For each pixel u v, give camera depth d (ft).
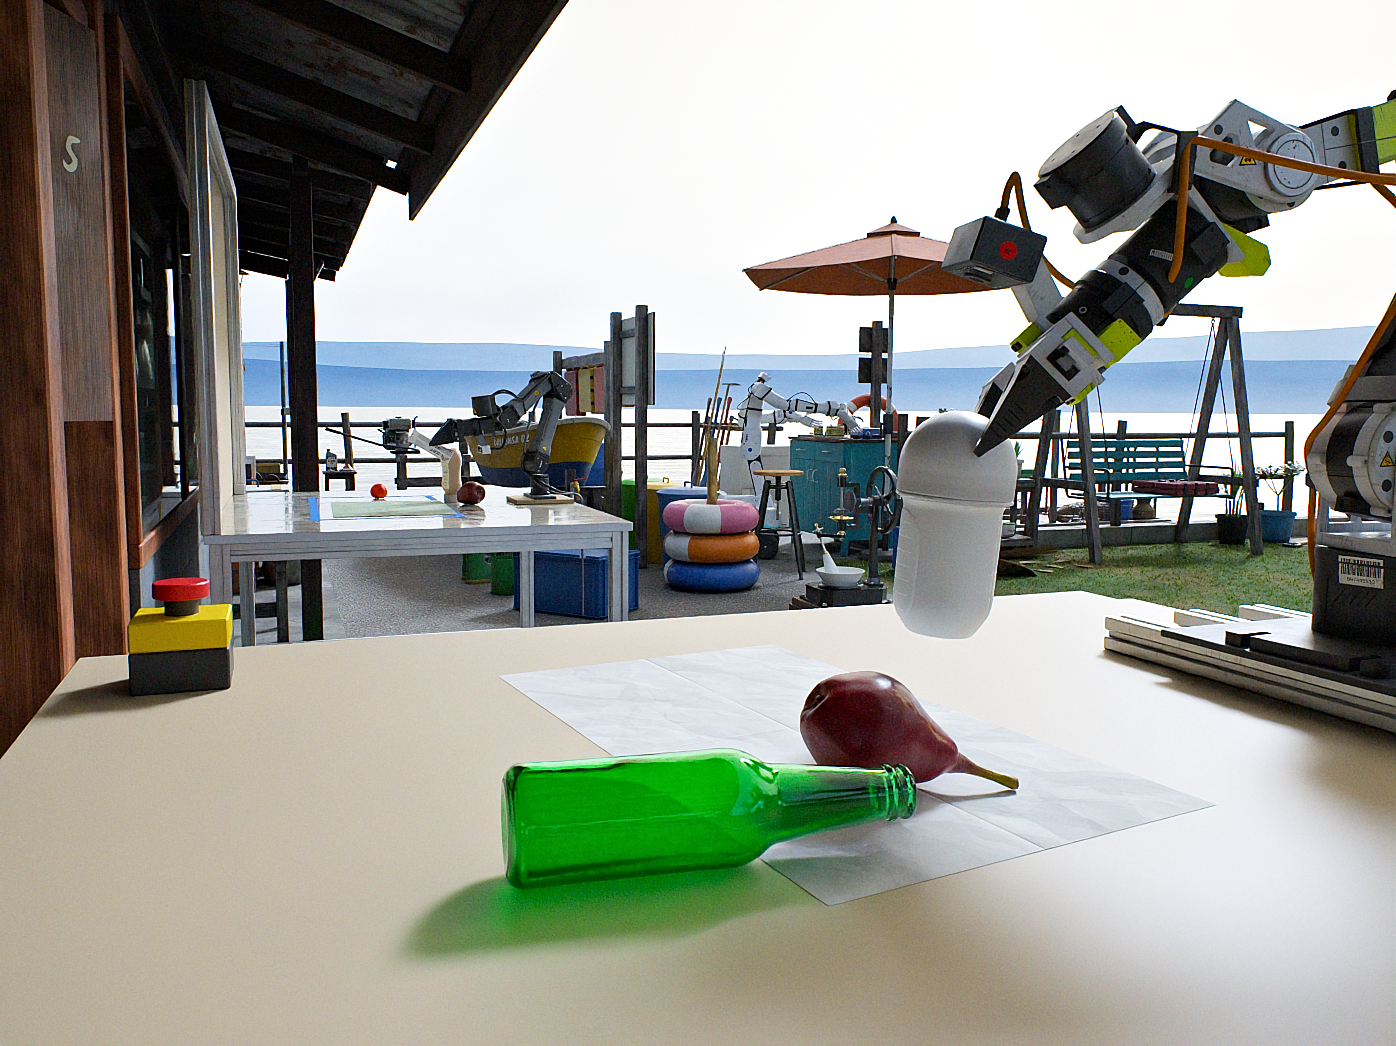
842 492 18.462
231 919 1.476
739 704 2.571
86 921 1.467
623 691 2.680
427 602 19.859
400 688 2.694
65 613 5.191
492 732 2.336
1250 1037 1.217
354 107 12.735
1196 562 26.057
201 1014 1.246
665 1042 1.198
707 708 2.534
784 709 2.531
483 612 18.936
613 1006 1.270
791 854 1.706
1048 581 22.939
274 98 14.329
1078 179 2.343
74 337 6.128
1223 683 2.805
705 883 1.601
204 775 2.049
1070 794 1.984
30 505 4.995
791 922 1.481
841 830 1.805
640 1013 1.255
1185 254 2.373
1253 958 1.394
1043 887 1.597
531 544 9.528
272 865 1.651
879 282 28.315
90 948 1.394
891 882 1.607
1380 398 2.572
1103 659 3.076
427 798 1.939
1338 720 2.482
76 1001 1.270
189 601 2.693
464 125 11.019
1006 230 2.322
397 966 1.356
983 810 1.901
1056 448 32.805
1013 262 2.333
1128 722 2.452
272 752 2.189
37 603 5.043
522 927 1.461
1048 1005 1.280
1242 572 24.478
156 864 1.651
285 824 1.813
